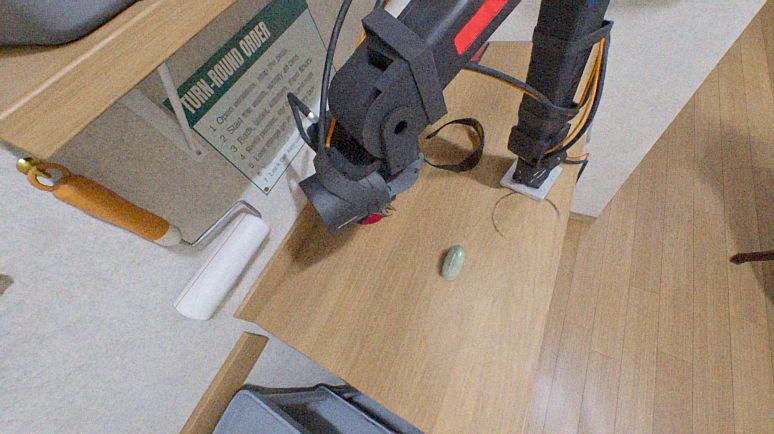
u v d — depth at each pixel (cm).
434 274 50.9
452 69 21.7
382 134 20.8
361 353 47.1
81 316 32.4
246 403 53.2
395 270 53.2
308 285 56.2
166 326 41.4
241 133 43.5
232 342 53.2
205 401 49.4
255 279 54.1
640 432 93.2
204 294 39.5
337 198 24.4
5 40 15.3
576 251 127.3
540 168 46.2
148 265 37.2
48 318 30.0
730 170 128.7
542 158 43.8
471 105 71.0
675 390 96.2
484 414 38.9
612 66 75.2
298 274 58.1
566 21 28.3
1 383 28.2
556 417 100.3
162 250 38.2
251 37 41.0
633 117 83.9
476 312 45.9
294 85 49.9
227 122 41.1
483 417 38.8
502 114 66.8
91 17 13.0
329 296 53.8
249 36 40.7
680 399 94.8
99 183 30.8
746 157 129.9
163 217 37.2
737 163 129.5
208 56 36.9
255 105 44.3
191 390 48.0
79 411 34.7
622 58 72.8
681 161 136.5
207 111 38.3
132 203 30.8
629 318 109.8
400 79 19.1
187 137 33.5
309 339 50.5
